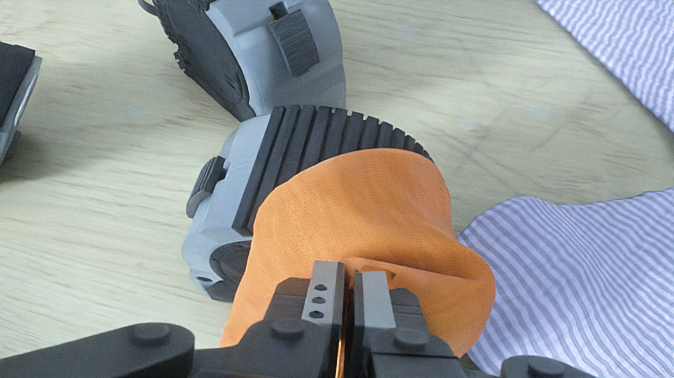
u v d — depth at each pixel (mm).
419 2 307
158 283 211
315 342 78
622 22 293
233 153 163
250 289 138
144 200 233
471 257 133
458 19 299
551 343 183
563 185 237
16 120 196
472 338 135
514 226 194
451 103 264
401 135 163
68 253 218
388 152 154
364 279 110
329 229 132
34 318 203
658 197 228
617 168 243
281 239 132
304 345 77
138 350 71
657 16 297
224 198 151
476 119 259
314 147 151
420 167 161
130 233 224
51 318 203
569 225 209
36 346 197
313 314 89
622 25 291
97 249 220
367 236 131
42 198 233
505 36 291
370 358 77
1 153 202
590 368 184
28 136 253
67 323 202
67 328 201
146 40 289
